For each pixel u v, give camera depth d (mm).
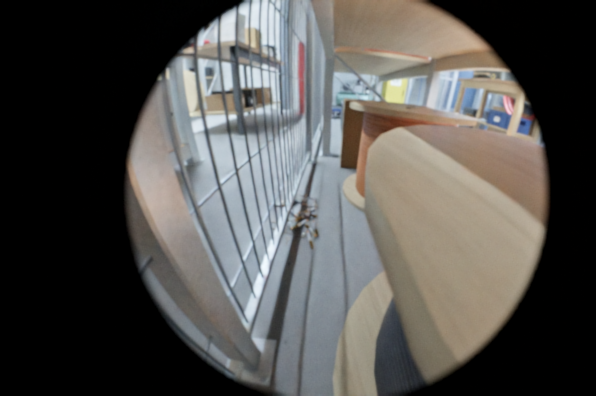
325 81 1122
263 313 396
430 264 52
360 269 523
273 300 426
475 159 150
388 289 449
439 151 161
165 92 122
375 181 98
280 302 423
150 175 105
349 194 850
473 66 745
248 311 324
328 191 905
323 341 356
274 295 437
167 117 132
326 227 672
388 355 237
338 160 1301
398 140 185
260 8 267
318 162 1243
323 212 751
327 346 347
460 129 309
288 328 373
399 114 537
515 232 65
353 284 480
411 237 61
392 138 191
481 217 74
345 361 309
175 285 143
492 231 66
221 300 196
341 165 1169
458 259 53
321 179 1018
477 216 74
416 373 156
